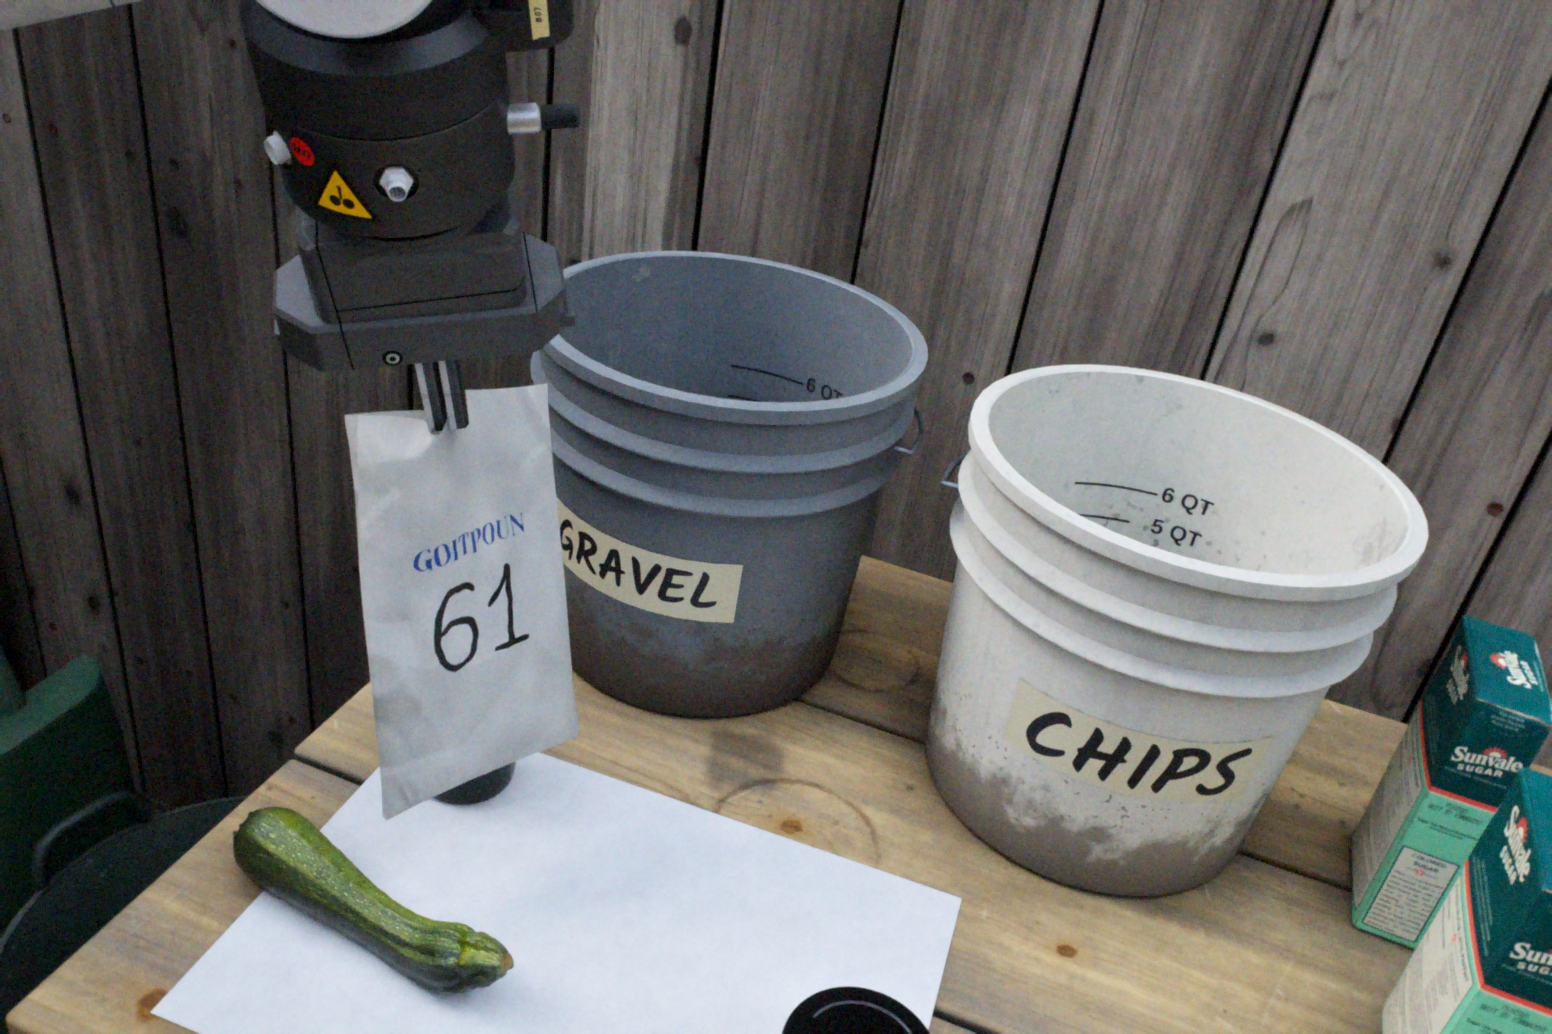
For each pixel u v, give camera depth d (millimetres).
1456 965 588
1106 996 664
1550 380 838
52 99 1198
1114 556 602
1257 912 731
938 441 1021
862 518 789
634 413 694
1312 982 691
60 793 1333
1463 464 882
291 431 1284
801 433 697
